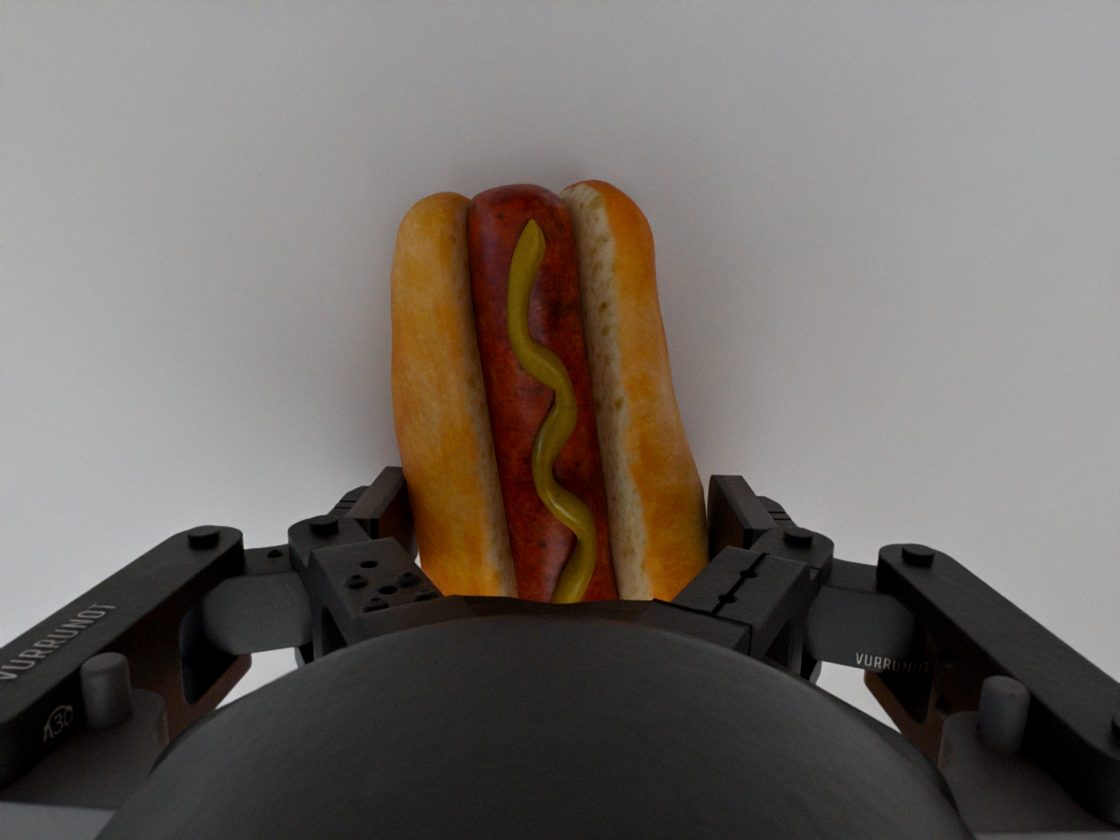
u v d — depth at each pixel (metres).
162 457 0.182
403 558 0.111
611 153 0.191
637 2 0.187
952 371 0.217
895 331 0.212
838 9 0.196
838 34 0.197
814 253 0.205
